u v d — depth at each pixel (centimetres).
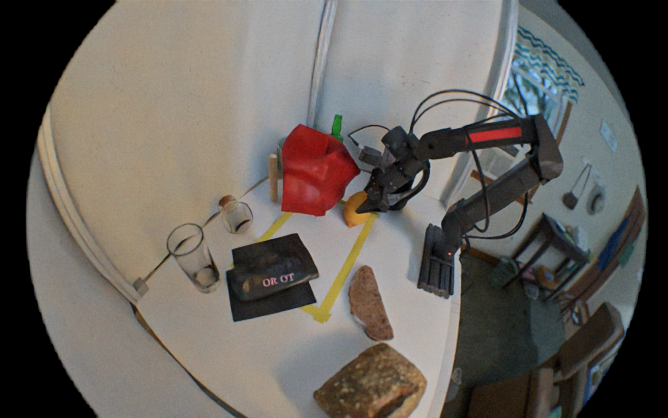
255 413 19.5
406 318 37.5
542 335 101.1
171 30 14.0
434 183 71.8
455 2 27.4
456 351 102.6
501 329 113.6
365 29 47.6
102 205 17.7
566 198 93.5
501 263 140.3
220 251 42.4
